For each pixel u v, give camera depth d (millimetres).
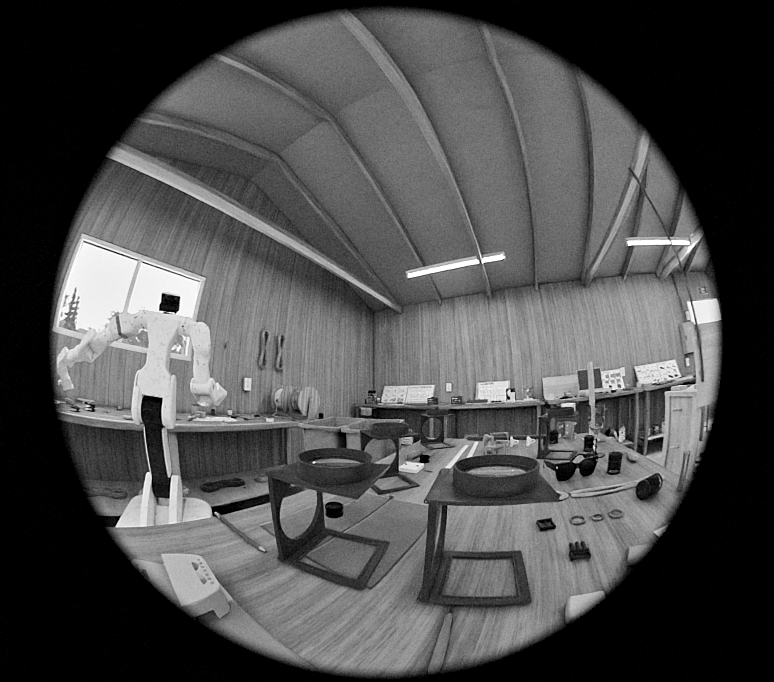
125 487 735
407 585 208
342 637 109
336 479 258
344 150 1873
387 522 397
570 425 895
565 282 2816
